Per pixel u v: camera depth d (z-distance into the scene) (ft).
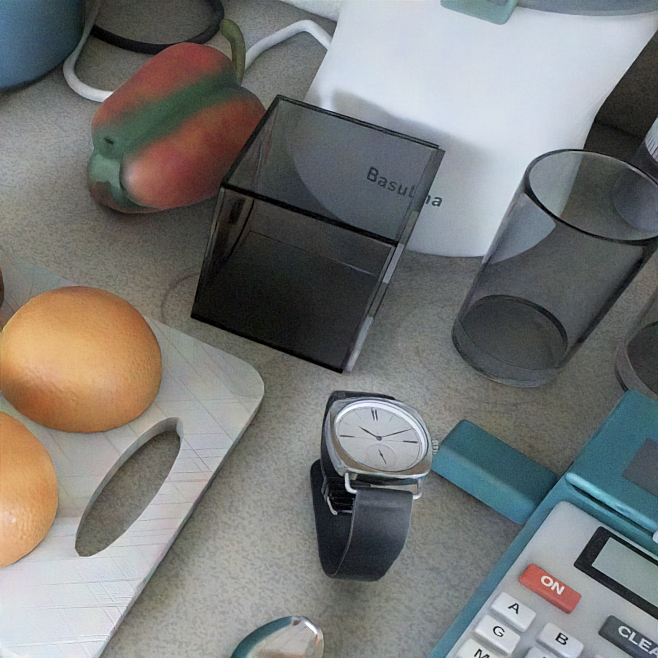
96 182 1.526
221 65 1.492
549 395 1.449
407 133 1.459
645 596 1.088
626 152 1.856
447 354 1.486
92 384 1.254
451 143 1.439
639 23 1.287
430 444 1.118
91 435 1.298
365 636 1.179
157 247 1.586
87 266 1.545
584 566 1.108
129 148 1.463
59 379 1.253
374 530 1.093
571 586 1.095
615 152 1.854
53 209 1.624
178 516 1.229
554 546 1.126
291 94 1.890
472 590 1.231
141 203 1.490
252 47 1.946
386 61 1.413
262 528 1.264
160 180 1.456
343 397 1.174
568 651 1.032
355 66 1.478
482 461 1.285
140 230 1.608
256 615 1.185
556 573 1.104
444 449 1.297
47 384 1.260
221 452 1.297
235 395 1.361
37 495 1.152
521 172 1.472
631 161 1.710
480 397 1.436
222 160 1.487
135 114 1.455
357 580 1.175
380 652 1.168
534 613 1.058
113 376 1.260
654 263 1.658
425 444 1.121
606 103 1.877
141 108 1.456
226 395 1.360
